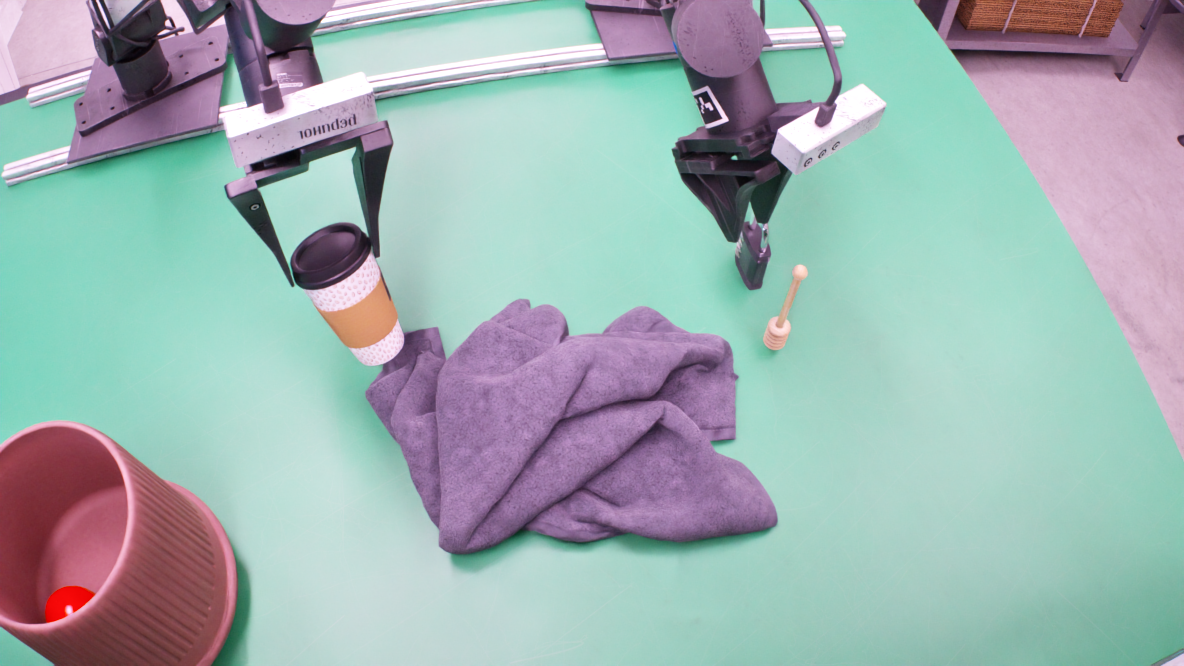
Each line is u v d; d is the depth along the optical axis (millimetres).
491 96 955
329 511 696
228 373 761
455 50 998
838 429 751
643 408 703
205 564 595
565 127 931
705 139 650
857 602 669
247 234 845
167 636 546
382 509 700
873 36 1046
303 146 539
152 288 808
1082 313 828
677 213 872
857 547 694
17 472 548
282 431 733
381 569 673
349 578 667
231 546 648
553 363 681
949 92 997
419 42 1006
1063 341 808
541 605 663
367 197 602
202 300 802
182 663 574
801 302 820
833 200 890
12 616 507
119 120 901
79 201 869
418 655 637
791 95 974
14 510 559
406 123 931
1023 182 923
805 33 1013
